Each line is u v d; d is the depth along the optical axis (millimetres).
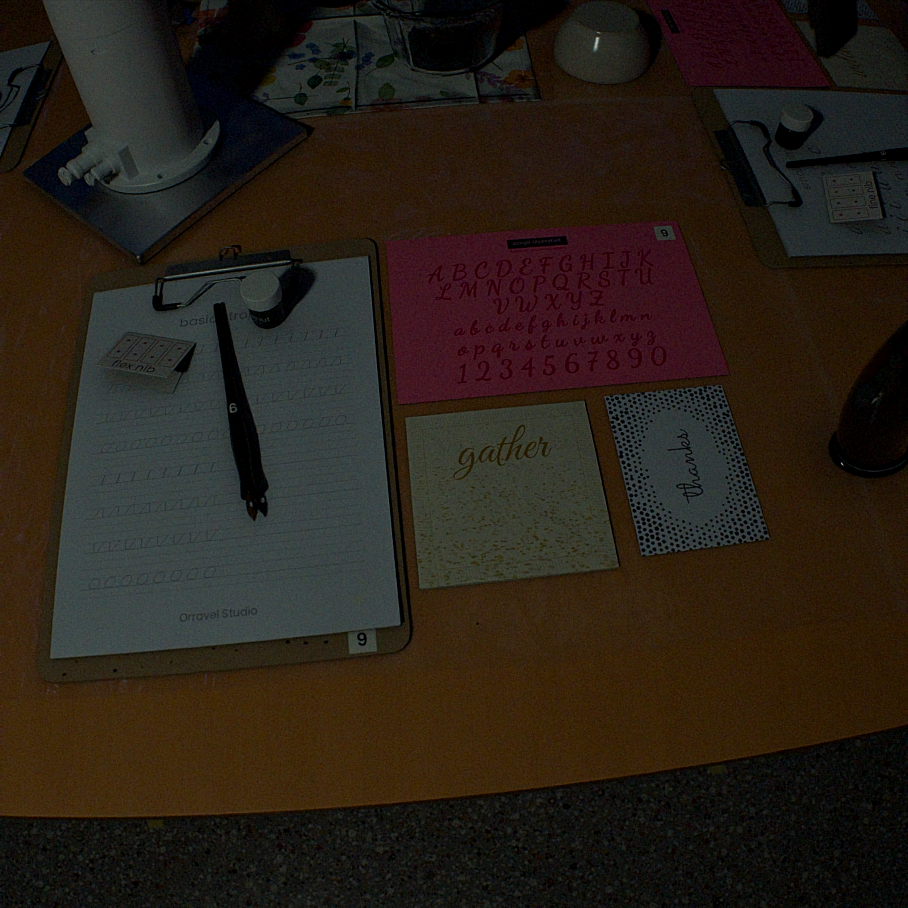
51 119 761
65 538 524
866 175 672
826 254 643
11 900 1052
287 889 1082
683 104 748
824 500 539
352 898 1077
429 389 584
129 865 1091
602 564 517
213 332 607
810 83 769
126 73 586
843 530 528
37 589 512
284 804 447
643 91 758
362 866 1099
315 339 602
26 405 585
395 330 611
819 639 491
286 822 1129
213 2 857
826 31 322
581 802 1142
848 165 701
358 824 1129
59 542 525
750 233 658
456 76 768
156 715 472
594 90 758
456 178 695
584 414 572
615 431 566
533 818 1132
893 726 462
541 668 487
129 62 580
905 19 855
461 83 761
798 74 777
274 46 803
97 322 615
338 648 490
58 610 499
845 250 646
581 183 691
